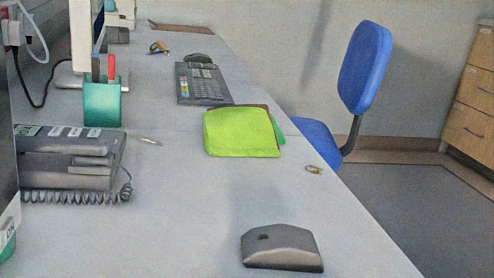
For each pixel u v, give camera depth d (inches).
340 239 24.61
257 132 35.88
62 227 23.02
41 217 23.67
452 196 97.15
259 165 32.59
